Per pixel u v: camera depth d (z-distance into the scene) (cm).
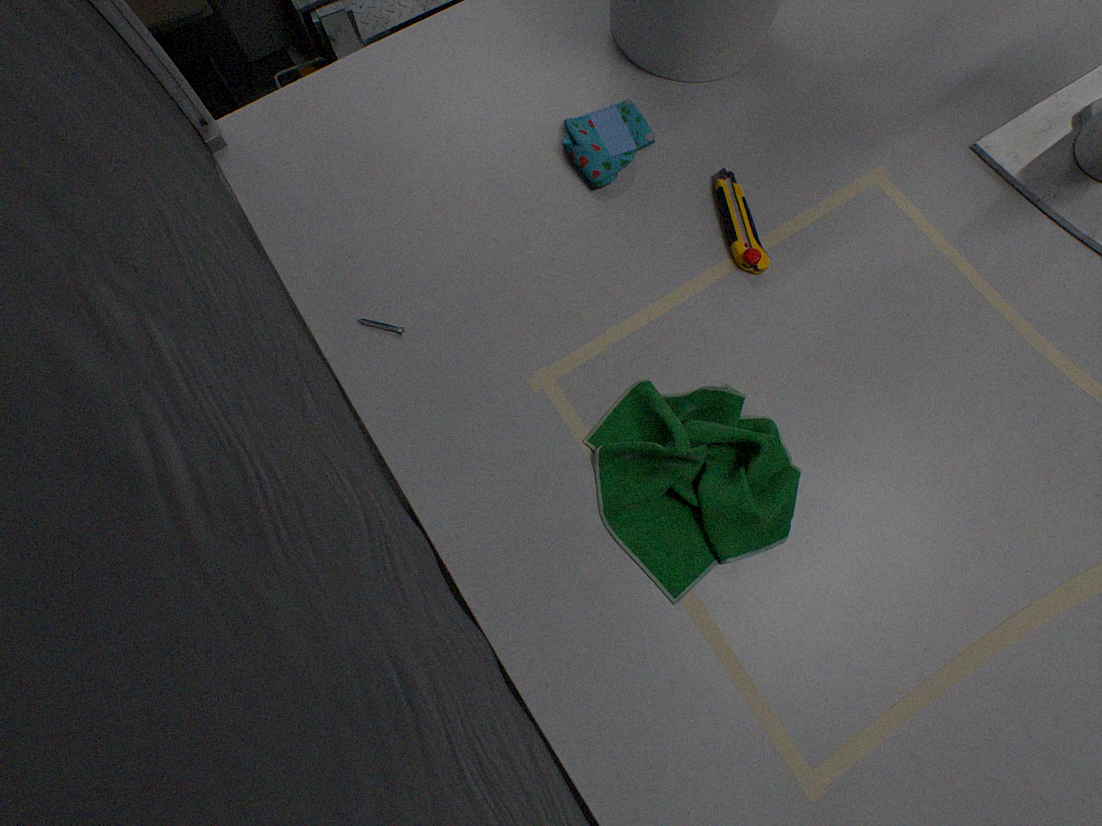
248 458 31.6
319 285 87.7
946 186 93.3
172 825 13.4
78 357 20.8
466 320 86.2
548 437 81.3
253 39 182.3
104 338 23.8
